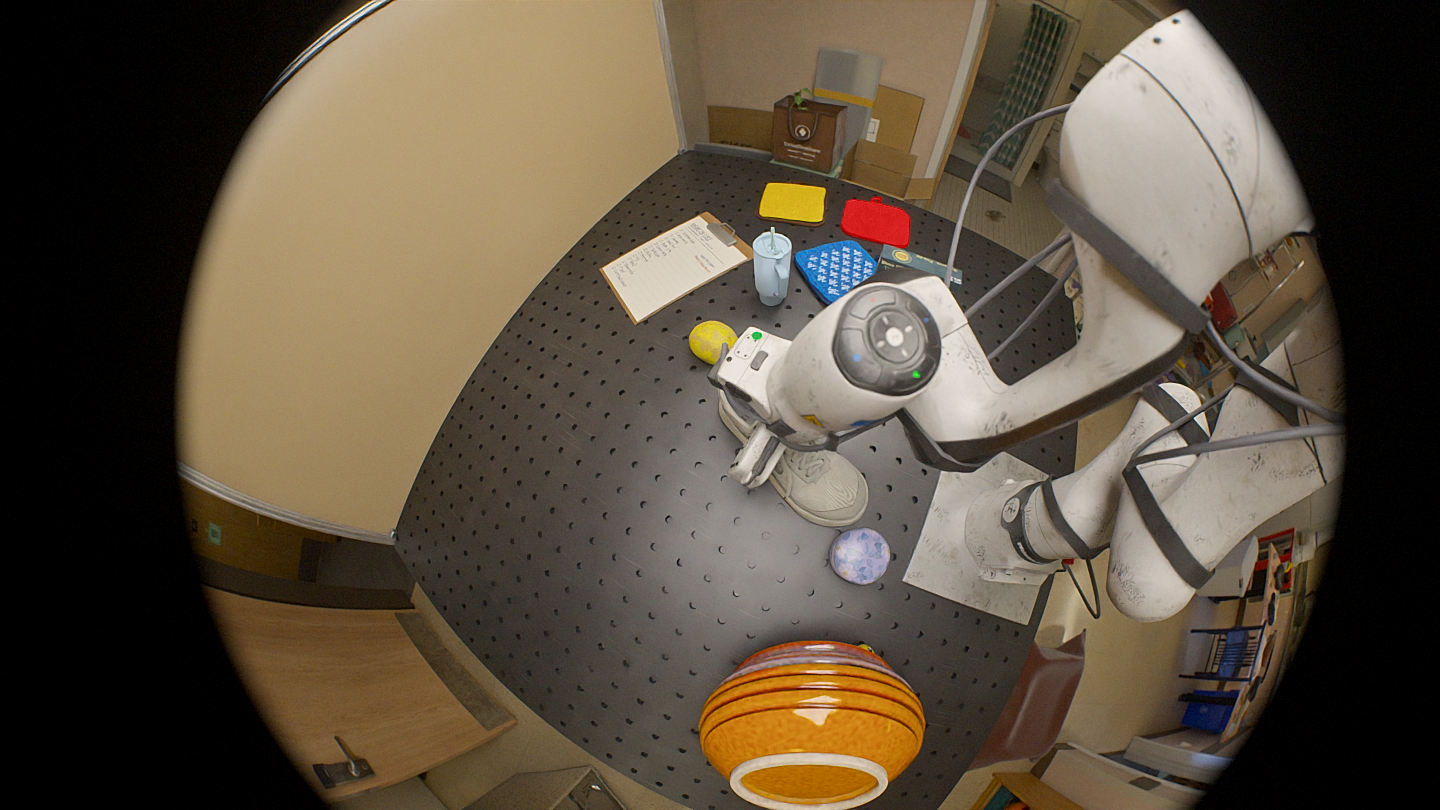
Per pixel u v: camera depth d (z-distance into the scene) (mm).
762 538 505
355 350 327
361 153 174
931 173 1548
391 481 472
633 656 434
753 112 1671
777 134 1338
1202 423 141
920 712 255
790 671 283
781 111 1213
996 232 2028
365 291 311
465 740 609
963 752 335
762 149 1890
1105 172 67
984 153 2338
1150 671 777
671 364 621
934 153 1426
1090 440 1410
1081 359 131
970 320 649
